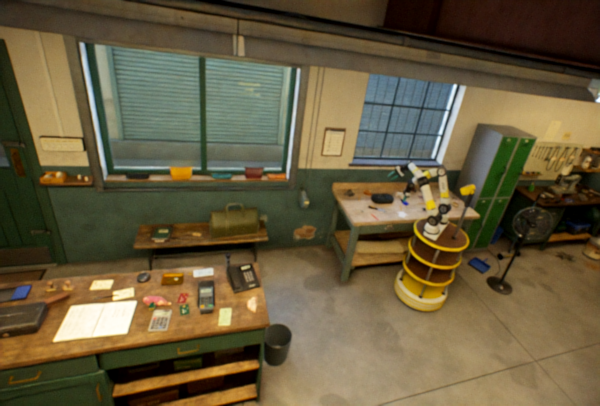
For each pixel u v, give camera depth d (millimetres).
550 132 4839
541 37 1735
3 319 1754
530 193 4941
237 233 3579
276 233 4124
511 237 5132
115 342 1825
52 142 2839
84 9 658
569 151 5156
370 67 859
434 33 2561
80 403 1944
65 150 2900
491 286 4230
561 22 1636
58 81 2686
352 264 3824
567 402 2976
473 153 4388
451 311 3748
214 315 2090
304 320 3309
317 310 3450
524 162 4300
